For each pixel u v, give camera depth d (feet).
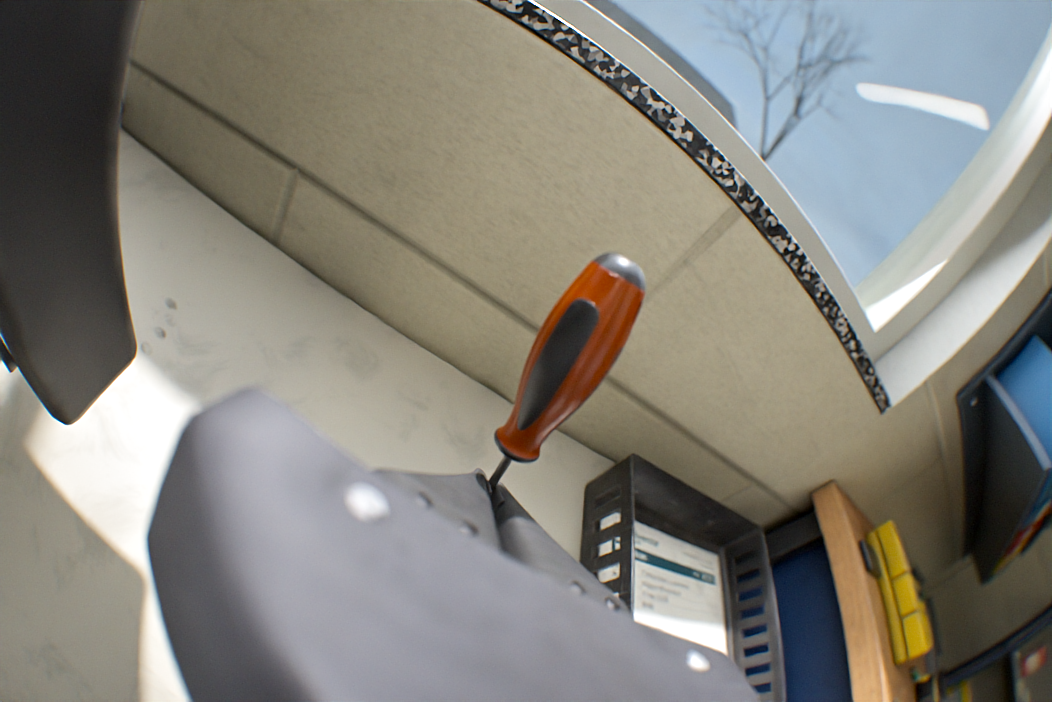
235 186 0.896
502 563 0.190
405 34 0.629
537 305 0.990
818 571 1.160
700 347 0.981
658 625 0.886
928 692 0.501
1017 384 0.590
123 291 0.239
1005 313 0.622
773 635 0.867
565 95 0.678
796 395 1.020
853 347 0.878
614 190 0.782
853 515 1.170
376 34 0.630
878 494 1.293
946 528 1.534
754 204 0.730
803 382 0.987
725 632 1.001
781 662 0.766
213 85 0.701
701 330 0.950
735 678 0.177
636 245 0.848
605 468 1.251
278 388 0.753
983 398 0.793
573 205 0.819
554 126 0.721
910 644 0.598
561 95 0.679
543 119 0.715
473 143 0.767
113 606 0.262
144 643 0.263
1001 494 0.779
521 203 0.835
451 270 0.980
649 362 1.039
